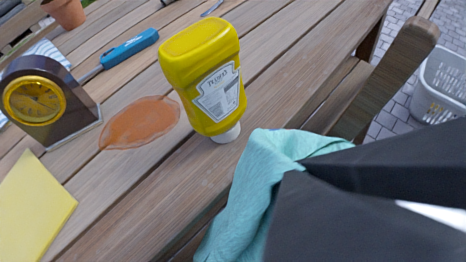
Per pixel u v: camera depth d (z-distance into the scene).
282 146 0.145
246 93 0.333
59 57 0.487
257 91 0.331
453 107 0.786
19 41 2.653
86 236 0.245
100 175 0.294
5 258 0.231
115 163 0.301
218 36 0.180
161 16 0.519
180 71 0.177
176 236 0.237
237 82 0.232
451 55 0.918
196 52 0.174
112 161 0.304
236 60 0.212
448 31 1.368
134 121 0.346
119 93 0.383
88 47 0.508
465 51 1.220
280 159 0.089
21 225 0.259
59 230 0.252
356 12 0.412
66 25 0.581
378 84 0.236
